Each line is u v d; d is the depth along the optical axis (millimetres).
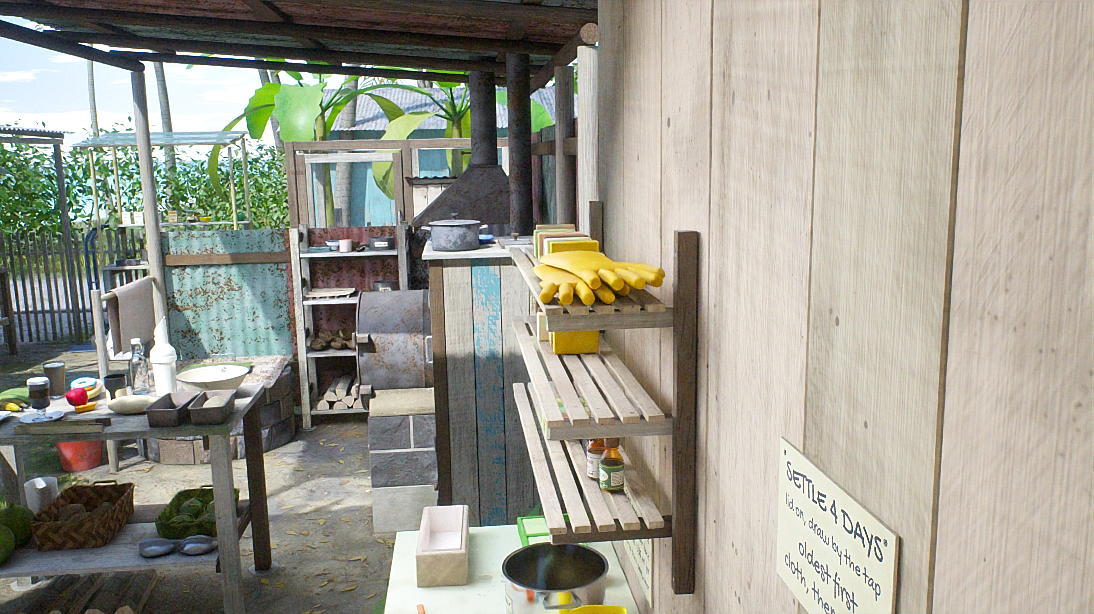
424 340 4185
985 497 582
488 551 2069
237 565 3352
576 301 1300
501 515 3516
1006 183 548
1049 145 507
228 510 3295
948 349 620
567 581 1822
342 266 6139
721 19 1114
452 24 3905
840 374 799
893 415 703
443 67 5017
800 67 868
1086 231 480
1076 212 487
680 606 1448
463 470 3467
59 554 3378
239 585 3370
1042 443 523
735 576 1141
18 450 3708
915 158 655
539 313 1816
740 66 1048
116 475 5101
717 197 1160
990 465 576
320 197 8785
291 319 6158
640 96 1608
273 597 3647
